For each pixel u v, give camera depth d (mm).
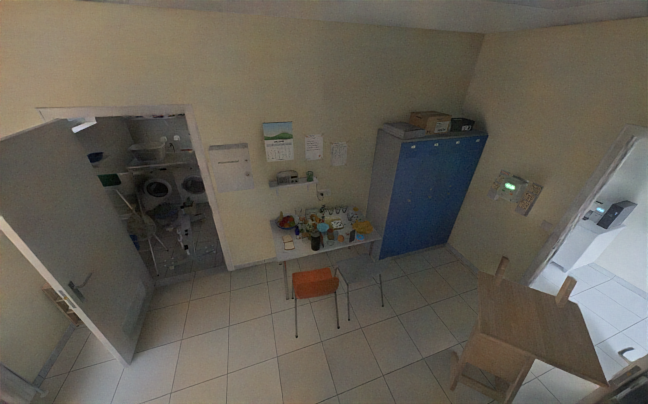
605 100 1785
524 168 2386
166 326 2405
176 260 3000
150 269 3047
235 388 1965
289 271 3071
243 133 2266
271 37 1958
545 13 1544
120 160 3623
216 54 1896
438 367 2136
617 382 1298
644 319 2594
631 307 2721
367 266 2162
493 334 1422
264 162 2480
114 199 3329
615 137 1763
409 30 2291
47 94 1694
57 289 1520
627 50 1651
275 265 3156
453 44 2510
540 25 1986
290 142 2460
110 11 1593
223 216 2638
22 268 1954
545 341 1381
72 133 1903
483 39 2595
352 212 3045
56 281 1493
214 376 2035
